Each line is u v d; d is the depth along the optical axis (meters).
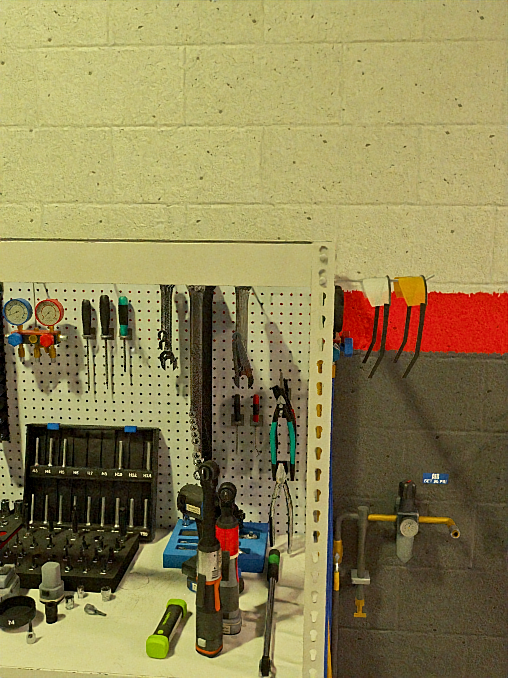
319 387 1.297
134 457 1.761
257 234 1.730
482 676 1.868
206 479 1.207
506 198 1.661
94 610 1.391
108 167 1.738
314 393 1.088
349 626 1.880
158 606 1.428
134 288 1.713
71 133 1.732
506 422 1.749
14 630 1.337
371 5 1.618
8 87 1.728
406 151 1.664
